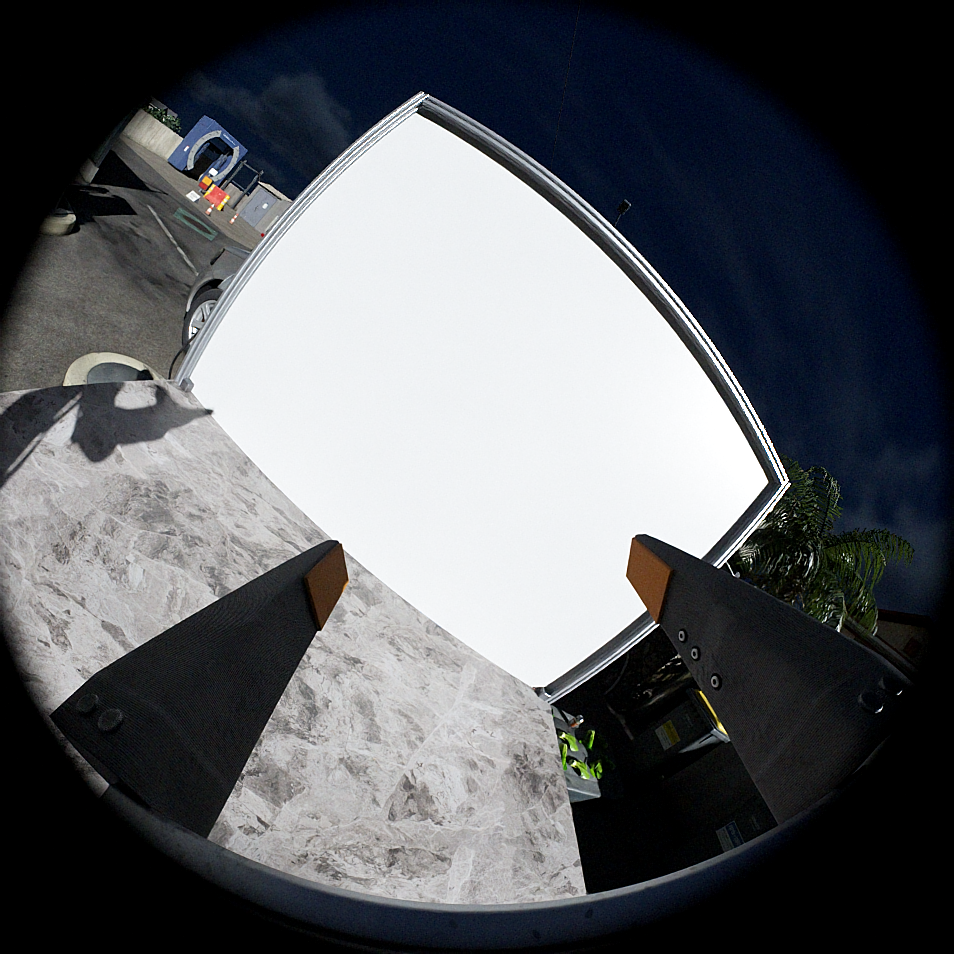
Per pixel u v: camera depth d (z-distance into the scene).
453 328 0.671
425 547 0.789
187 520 0.472
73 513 0.274
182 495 0.496
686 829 1.594
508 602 0.823
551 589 0.812
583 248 0.619
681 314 0.617
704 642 0.054
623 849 1.256
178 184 7.387
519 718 0.736
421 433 0.725
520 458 0.734
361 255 0.631
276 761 0.295
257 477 0.724
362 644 0.600
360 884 0.204
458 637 0.854
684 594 0.065
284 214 0.574
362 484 0.755
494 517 0.768
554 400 0.703
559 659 0.871
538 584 0.808
